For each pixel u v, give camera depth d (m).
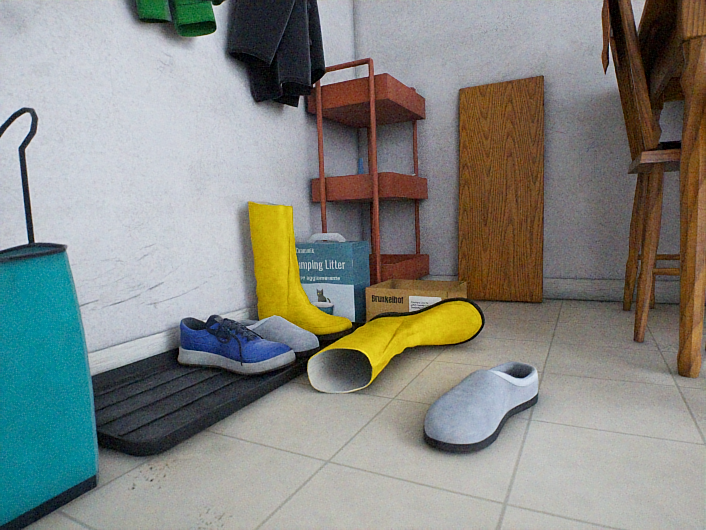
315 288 1.400
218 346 0.979
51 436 0.506
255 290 1.359
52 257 0.501
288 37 1.235
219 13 1.206
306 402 0.800
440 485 0.535
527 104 1.587
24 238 0.790
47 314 0.497
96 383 0.890
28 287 0.483
